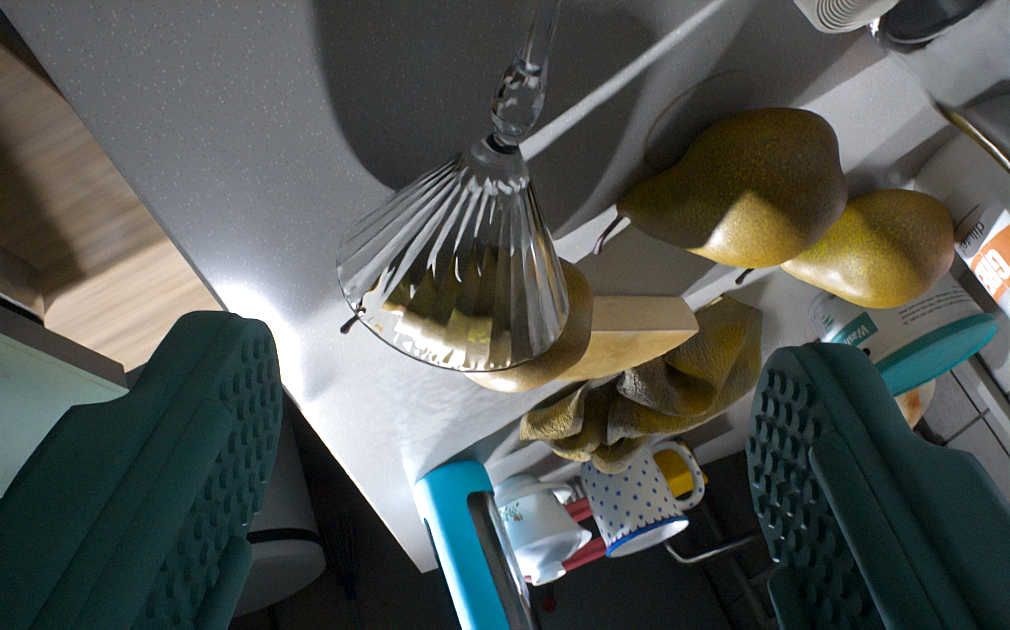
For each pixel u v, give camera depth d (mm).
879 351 607
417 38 287
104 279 616
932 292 604
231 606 95
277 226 346
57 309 625
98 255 591
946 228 485
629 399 643
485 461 718
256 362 108
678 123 387
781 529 104
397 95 307
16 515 73
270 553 1344
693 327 545
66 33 238
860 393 95
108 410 86
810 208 359
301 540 1410
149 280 635
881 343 607
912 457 85
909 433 89
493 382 400
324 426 534
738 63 365
